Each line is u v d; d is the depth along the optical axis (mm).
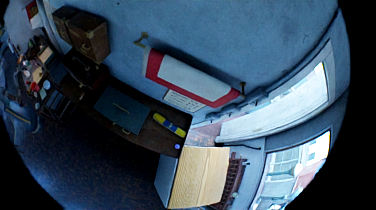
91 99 719
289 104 736
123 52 555
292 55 234
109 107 597
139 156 1245
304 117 422
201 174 717
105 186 726
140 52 508
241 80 418
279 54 263
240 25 268
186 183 637
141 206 652
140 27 398
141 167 1143
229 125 1681
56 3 408
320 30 100
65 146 833
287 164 858
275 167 1160
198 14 294
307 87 539
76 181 523
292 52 228
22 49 556
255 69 351
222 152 898
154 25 373
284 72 291
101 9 379
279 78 324
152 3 311
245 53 325
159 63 391
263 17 218
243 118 1444
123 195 723
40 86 594
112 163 1037
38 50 783
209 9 271
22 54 529
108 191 680
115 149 1191
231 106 548
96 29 365
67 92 652
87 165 839
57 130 903
